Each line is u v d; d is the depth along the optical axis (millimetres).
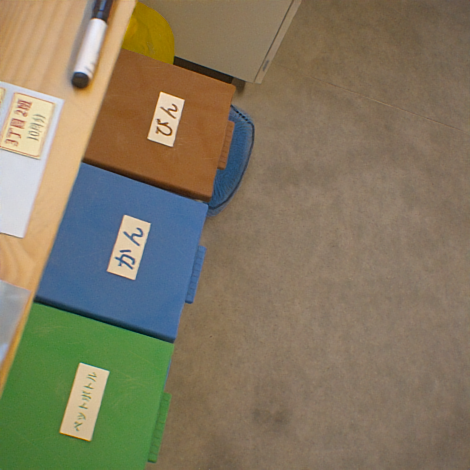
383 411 2178
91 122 851
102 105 1645
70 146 831
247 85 2562
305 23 2751
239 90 2545
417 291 2381
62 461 1313
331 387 2170
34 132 824
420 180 2574
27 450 1307
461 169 2640
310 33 2736
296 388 2142
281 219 2369
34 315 1410
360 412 2159
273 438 2063
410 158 2604
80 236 1501
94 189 1553
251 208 2359
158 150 1632
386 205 2493
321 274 2320
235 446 2028
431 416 2209
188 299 1513
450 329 2351
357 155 2552
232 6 2247
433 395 2240
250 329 2184
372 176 2530
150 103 1678
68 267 1467
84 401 1363
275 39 2311
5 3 891
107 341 1424
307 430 2097
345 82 2678
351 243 2396
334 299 2294
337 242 2384
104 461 1330
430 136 2669
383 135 2618
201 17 2293
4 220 774
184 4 2268
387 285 2363
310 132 2544
